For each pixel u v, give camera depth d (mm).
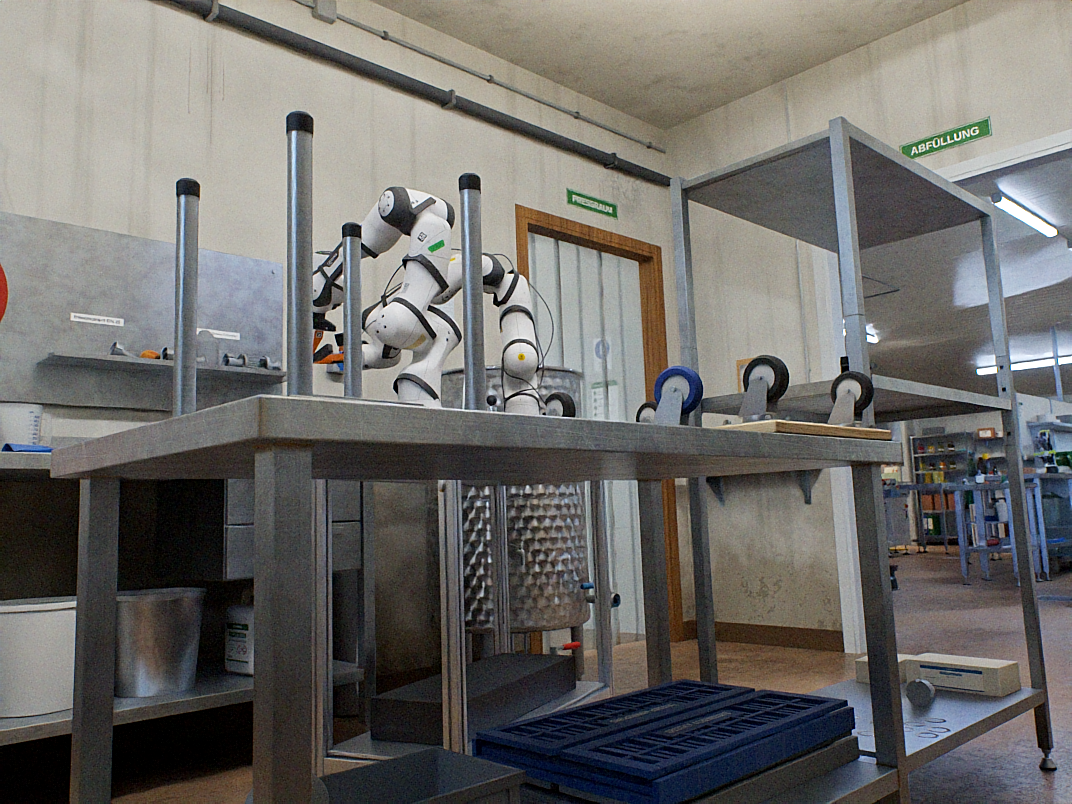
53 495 2691
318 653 2111
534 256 5908
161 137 3065
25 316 2681
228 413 820
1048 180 7258
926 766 2306
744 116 4764
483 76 4160
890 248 8751
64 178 2827
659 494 2021
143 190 2999
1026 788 2102
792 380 4446
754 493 4560
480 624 3115
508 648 2989
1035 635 2279
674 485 4799
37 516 2654
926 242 8640
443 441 912
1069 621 4916
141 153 3010
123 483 2836
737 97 4778
